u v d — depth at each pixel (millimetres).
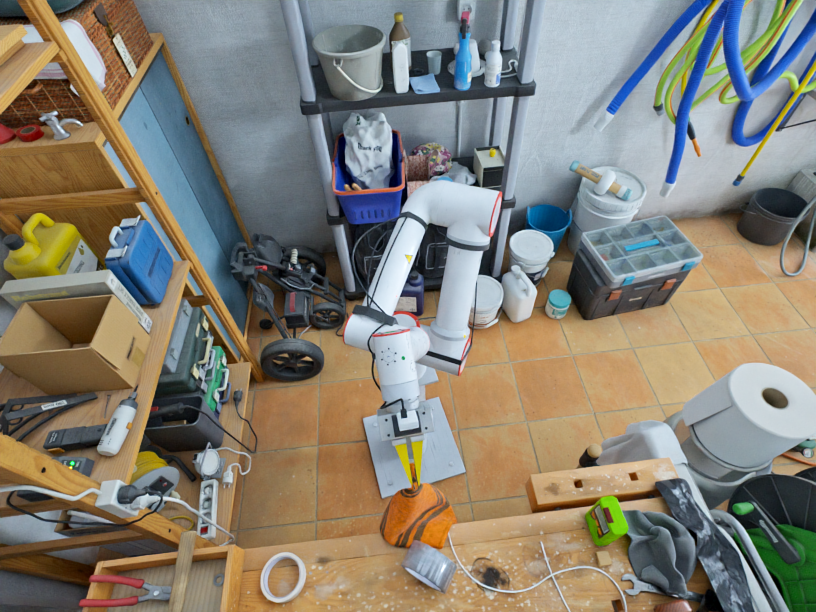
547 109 2249
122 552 1525
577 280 2419
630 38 2019
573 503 1099
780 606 1013
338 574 993
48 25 998
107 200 1372
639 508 1057
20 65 936
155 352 1329
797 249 2726
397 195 1931
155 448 1680
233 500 1730
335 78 1598
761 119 2426
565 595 955
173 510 1699
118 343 1189
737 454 1314
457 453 2006
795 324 2388
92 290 1201
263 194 2460
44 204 1359
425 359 1304
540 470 1961
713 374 2220
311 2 1779
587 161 2519
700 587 957
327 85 1752
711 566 961
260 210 2537
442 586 900
